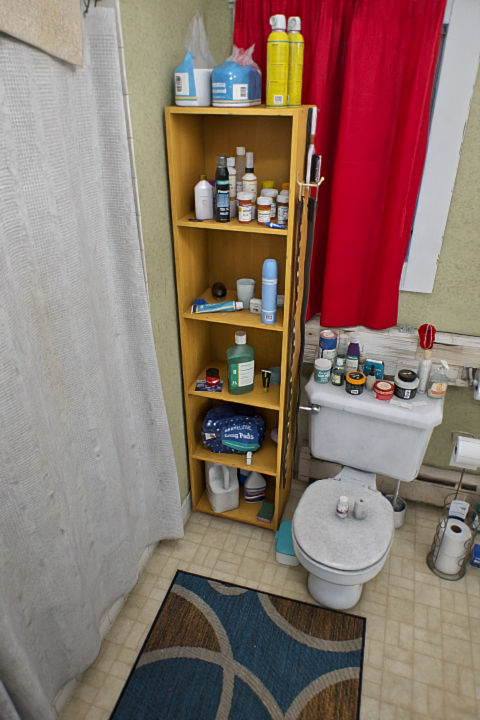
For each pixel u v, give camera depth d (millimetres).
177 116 1551
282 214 1582
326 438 2018
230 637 1818
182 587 1996
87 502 1564
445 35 1547
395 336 1971
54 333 1286
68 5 1098
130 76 1332
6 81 1003
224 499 2266
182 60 1602
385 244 1821
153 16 1396
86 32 1209
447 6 1497
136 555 1934
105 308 1523
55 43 1089
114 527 1696
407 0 1474
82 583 1513
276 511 2181
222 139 1753
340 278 1898
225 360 2209
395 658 1763
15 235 1114
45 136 1113
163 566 2094
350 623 1865
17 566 1285
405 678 1704
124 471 1765
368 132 1656
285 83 1405
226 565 2098
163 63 1489
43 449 1258
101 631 1805
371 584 2020
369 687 1679
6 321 1079
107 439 1551
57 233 1207
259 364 2163
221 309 1827
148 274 1603
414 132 1612
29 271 1173
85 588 1543
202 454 2178
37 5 1012
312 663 1737
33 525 1282
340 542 1691
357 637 1818
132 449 1802
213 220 1667
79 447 1475
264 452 2190
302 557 1712
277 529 2246
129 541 1792
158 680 1688
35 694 1254
